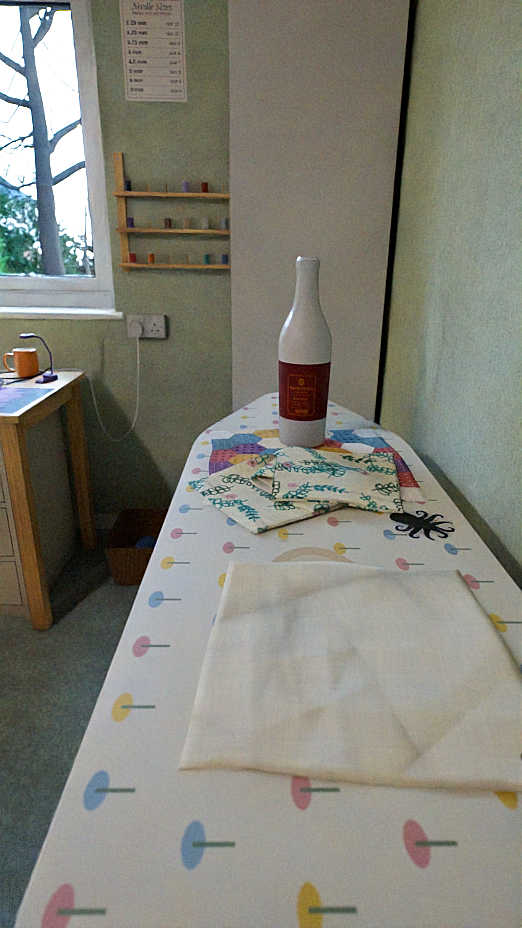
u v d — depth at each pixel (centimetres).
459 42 83.5
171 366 214.8
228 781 30.7
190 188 192.7
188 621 44.0
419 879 26.0
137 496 234.3
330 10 105.5
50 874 26.0
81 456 207.4
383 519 61.7
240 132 112.5
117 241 198.4
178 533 57.9
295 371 78.9
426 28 100.7
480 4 75.5
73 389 198.2
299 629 43.1
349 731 34.0
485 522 72.1
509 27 66.4
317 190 116.5
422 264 101.8
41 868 26.2
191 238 198.4
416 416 104.8
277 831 28.1
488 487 71.3
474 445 76.1
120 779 30.7
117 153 187.1
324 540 56.9
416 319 105.4
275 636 42.2
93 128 200.4
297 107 111.1
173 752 32.4
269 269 122.0
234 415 100.7
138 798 29.7
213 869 26.3
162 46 177.5
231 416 100.1
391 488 67.8
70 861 26.5
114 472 230.3
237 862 26.6
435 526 60.2
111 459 228.2
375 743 33.1
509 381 65.5
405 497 67.1
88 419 221.9
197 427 223.8
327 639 42.1
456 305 83.7
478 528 74.4
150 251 199.8
